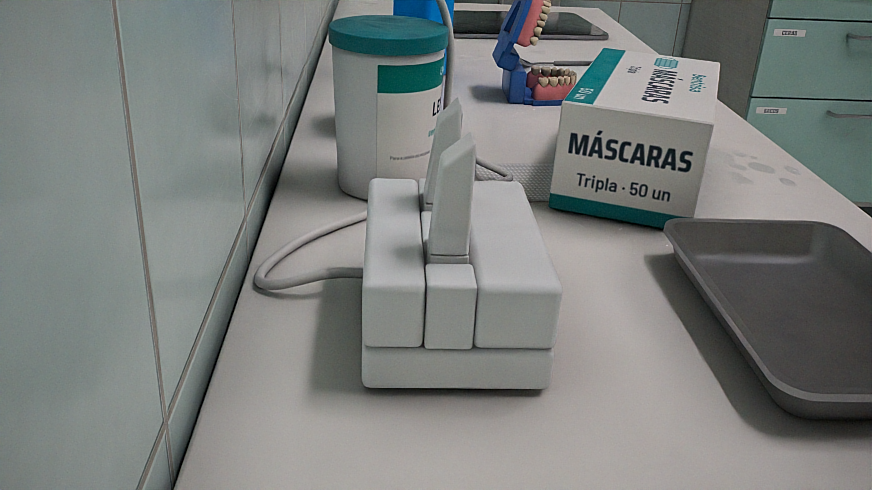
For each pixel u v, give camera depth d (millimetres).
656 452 352
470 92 865
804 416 372
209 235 399
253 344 413
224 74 428
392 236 397
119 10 258
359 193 586
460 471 335
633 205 560
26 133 193
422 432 357
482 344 369
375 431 356
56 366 213
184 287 350
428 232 403
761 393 395
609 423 368
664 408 380
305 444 346
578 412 375
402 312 359
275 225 543
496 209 433
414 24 573
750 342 389
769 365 372
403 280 357
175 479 341
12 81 185
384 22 575
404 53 533
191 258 362
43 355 205
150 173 296
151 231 299
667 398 387
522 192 457
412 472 334
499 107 819
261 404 370
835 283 498
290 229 538
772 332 444
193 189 363
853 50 2134
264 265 479
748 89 2193
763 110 2196
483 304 360
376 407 371
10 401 187
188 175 353
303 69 837
